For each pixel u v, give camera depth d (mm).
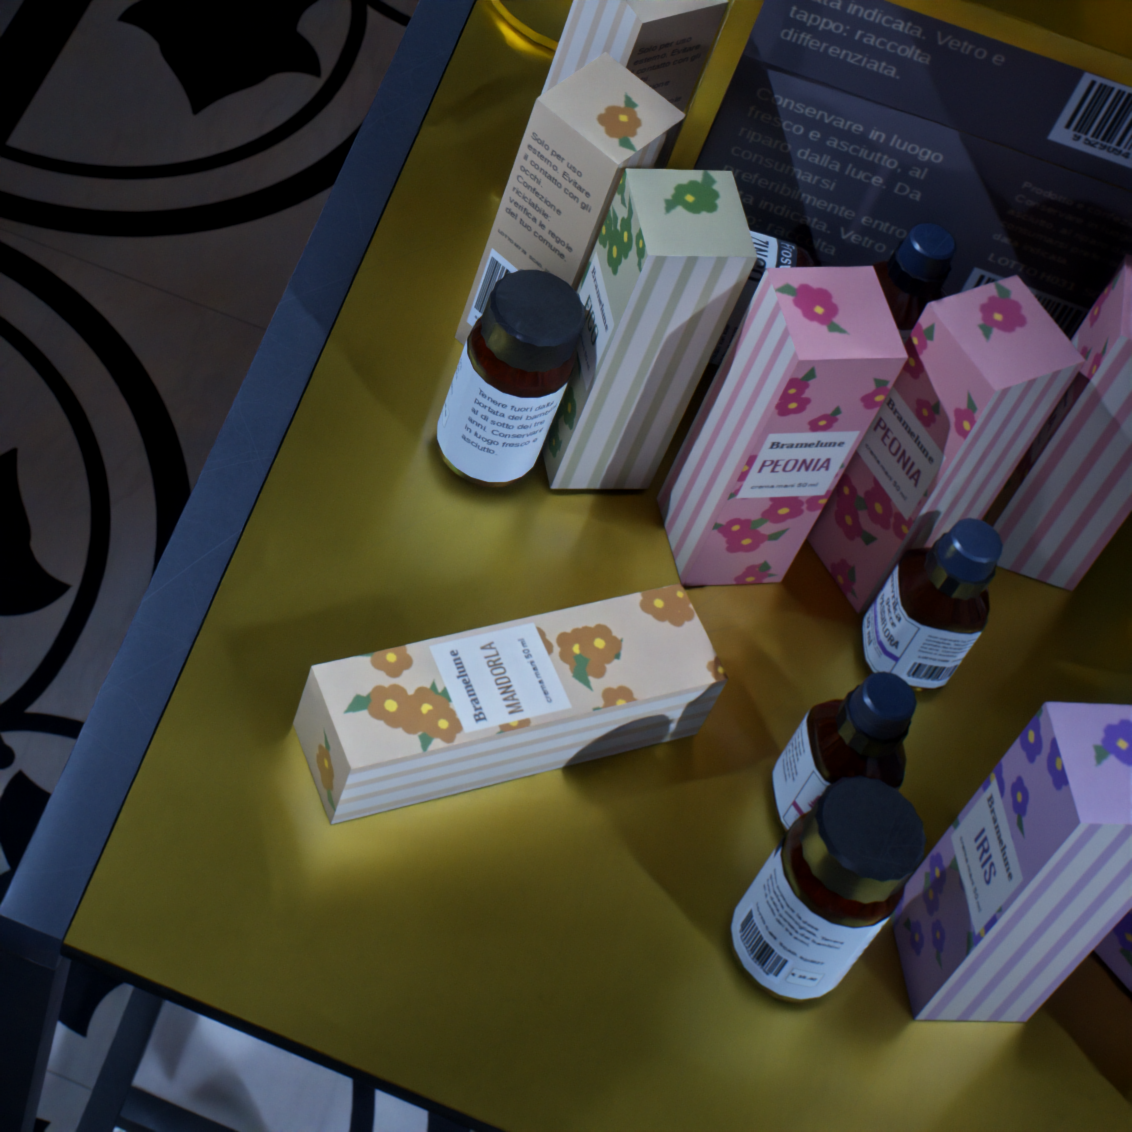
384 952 861
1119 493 958
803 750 893
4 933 859
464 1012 851
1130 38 844
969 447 903
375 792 881
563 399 987
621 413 966
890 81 999
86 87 2578
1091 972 894
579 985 863
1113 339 908
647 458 991
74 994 1928
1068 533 983
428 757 873
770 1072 852
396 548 975
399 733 872
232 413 1007
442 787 897
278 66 2638
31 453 2261
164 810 886
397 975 856
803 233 1072
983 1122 851
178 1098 1885
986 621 936
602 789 916
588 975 866
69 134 2530
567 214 958
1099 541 980
